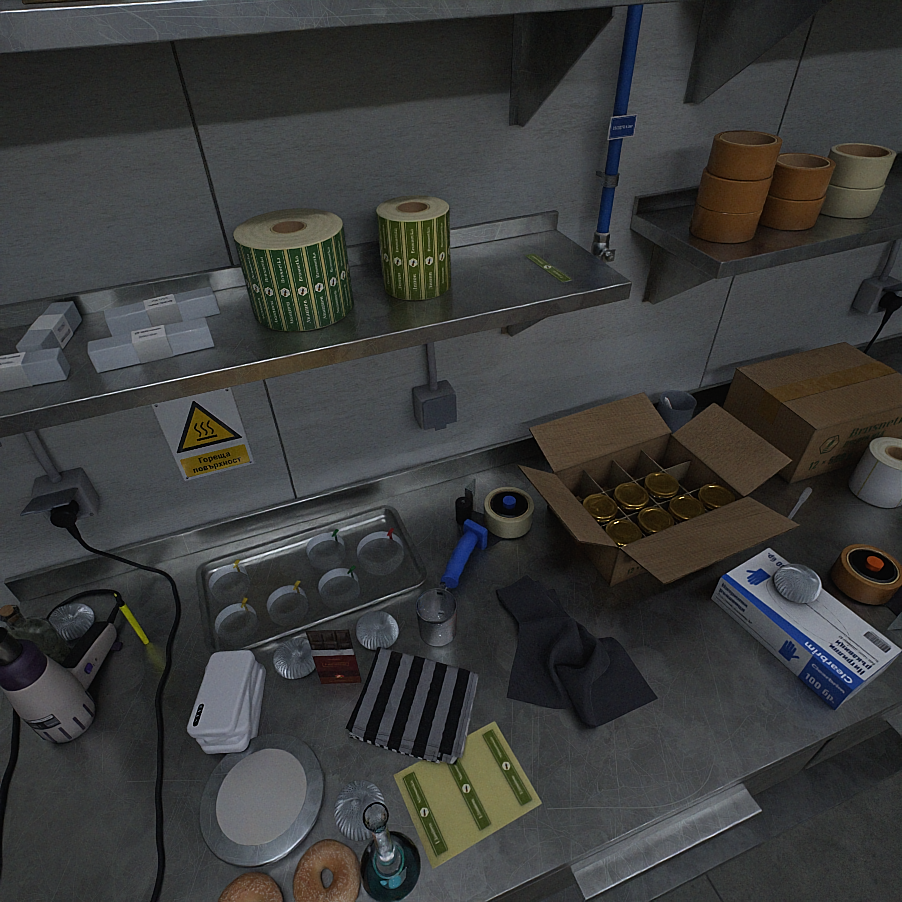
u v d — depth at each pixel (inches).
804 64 40.60
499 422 51.12
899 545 45.41
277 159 32.64
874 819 62.15
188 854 31.38
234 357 29.63
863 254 54.65
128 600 43.60
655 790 33.07
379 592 43.32
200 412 40.19
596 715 36.10
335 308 31.51
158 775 34.13
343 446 46.61
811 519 47.61
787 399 49.53
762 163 35.30
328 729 36.11
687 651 39.31
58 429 37.54
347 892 29.12
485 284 34.93
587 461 47.42
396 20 22.01
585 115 37.31
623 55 34.24
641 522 42.96
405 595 43.25
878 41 41.57
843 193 40.18
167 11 19.59
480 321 32.53
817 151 45.53
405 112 33.50
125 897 30.05
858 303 57.74
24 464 38.16
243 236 29.65
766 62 39.51
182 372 28.73
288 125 31.83
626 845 33.41
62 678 34.18
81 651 37.78
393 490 50.45
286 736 35.01
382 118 33.26
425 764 34.42
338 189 34.74
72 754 35.43
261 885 29.45
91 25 19.14
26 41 18.83
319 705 37.26
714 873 59.02
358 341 30.59
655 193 42.37
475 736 35.53
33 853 31.62
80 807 33.24
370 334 30.95
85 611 41.58
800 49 39.81
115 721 36.86
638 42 35.73
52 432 37.52
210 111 30.21
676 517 43.58
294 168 33.22
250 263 29.41
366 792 32.17
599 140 38.66
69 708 34.63
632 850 33.57
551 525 47.91
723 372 57.87
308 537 47.15
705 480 47.60
